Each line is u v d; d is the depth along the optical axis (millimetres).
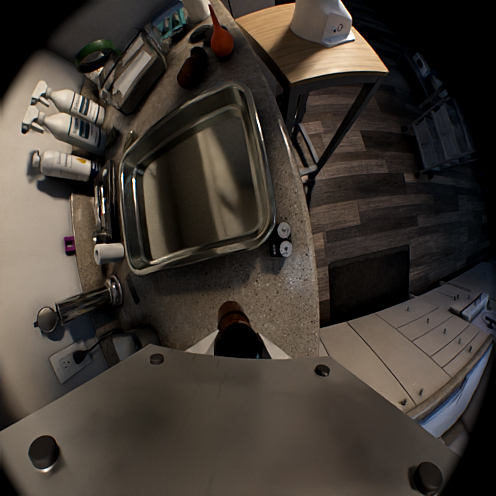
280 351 92
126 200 247
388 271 764
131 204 260
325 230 906
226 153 201
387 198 658
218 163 208
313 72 153
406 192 558
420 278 632
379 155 593
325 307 1020
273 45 151
